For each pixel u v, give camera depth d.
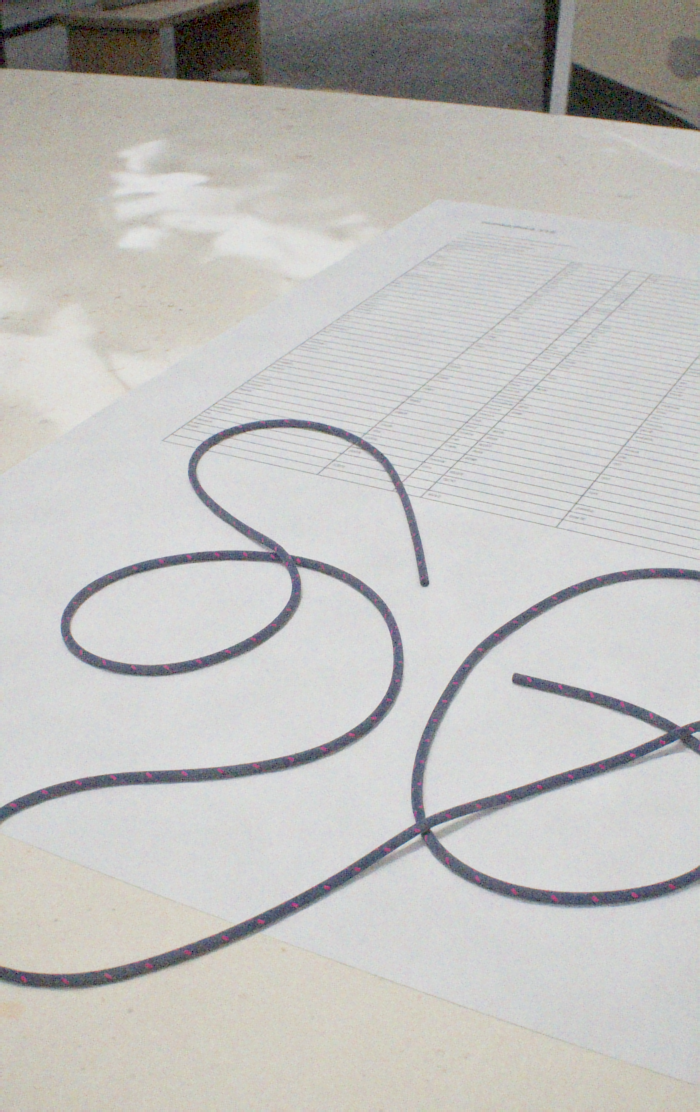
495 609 0.563
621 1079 0.368
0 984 0.401
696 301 0.842
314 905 0.427
